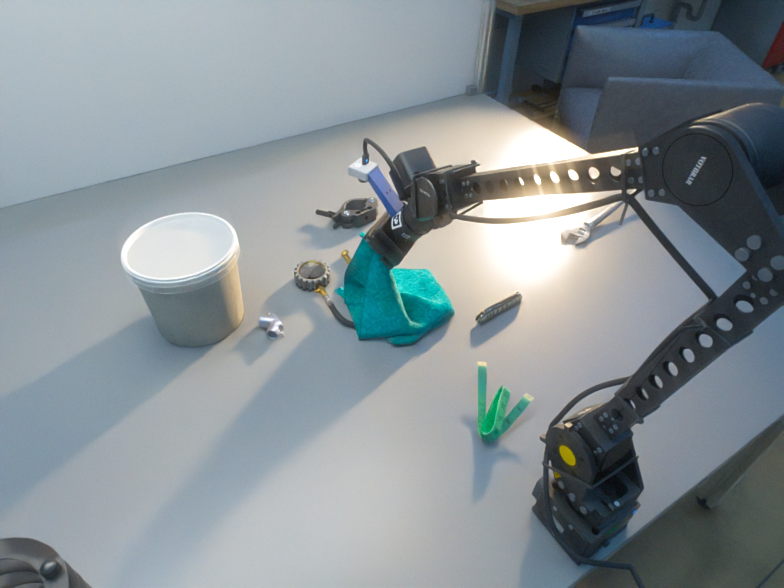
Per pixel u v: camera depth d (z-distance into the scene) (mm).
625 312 1054
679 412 883
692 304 1076
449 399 891
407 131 1608
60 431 828
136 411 858
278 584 675
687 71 2516
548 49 2801
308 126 1577
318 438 830
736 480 1420
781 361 970
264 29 1346
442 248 1191
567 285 1110
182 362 934
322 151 1504
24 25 1088
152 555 697
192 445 816
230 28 1302
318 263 1098
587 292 1095
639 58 2536
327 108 1575
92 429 832
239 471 786
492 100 1791
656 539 1482
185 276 838
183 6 1220
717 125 376
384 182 857
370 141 796
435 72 1709
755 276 379
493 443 831
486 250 1190
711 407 892
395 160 812
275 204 1303
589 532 667
